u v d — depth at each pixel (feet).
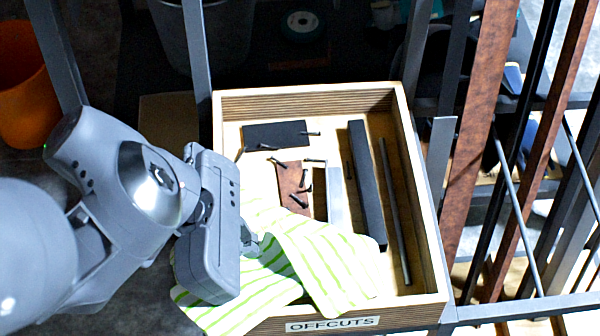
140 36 5.996
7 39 5.941
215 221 2.886
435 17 5.826
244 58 5.807
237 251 2.909
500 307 3.189
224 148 3.620
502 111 3.949
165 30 5.303
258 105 3.635
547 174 5.185
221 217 2.916
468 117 3.668
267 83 5.710
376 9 5.803
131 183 2.239
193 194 2.695
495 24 3.244
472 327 5.098
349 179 3.530
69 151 2.334
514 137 3.733
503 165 3.689
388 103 3.718
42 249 1.506
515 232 4.258
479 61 3.400
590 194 3.595
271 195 3.467
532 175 3.919
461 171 3.968
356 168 3.474
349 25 6.119
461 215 4.257
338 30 6.079
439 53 4.579
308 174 3.542
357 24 6.129
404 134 3.462
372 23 6.082
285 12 6.195
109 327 5.224
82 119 2.369
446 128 3.703
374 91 3.631
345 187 3.503
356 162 3.489
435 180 3.992
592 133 3.747
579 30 3.180
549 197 5.269
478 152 3.868
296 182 3.495
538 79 3.525
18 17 7.149
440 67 4.511
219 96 3.548
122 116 5.487
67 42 3.659
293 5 6.250
